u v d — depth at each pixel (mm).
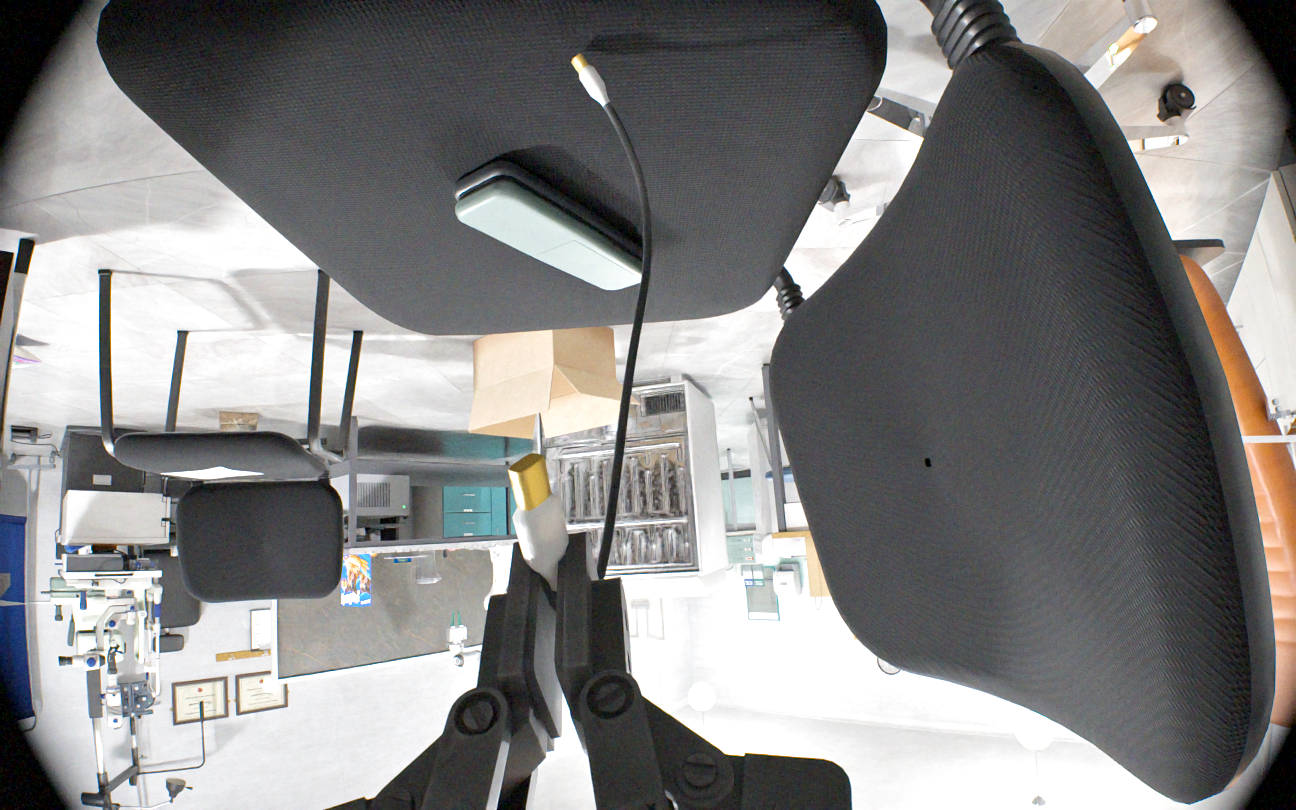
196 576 1650
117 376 2131
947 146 281
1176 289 186
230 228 1231
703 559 2574
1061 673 304
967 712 6152
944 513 411
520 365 1916
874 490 501
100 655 2430
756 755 111
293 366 2216
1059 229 208
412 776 111
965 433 351
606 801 100
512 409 1886
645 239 269
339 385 2524
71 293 1415
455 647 4017
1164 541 191
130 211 1109
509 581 140
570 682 123
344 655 4018
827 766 108
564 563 145
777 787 106
